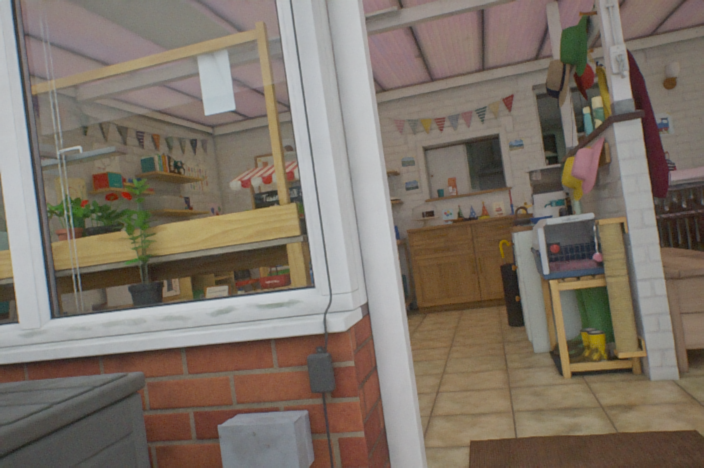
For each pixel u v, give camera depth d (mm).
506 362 2974
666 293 2297
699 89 4935
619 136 2334
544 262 2577
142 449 1103
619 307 2356
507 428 2010
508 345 3363
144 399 1278
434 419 2216
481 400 2374
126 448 1055
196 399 1241
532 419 2067
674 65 4831
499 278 4985
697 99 4942
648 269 2314
